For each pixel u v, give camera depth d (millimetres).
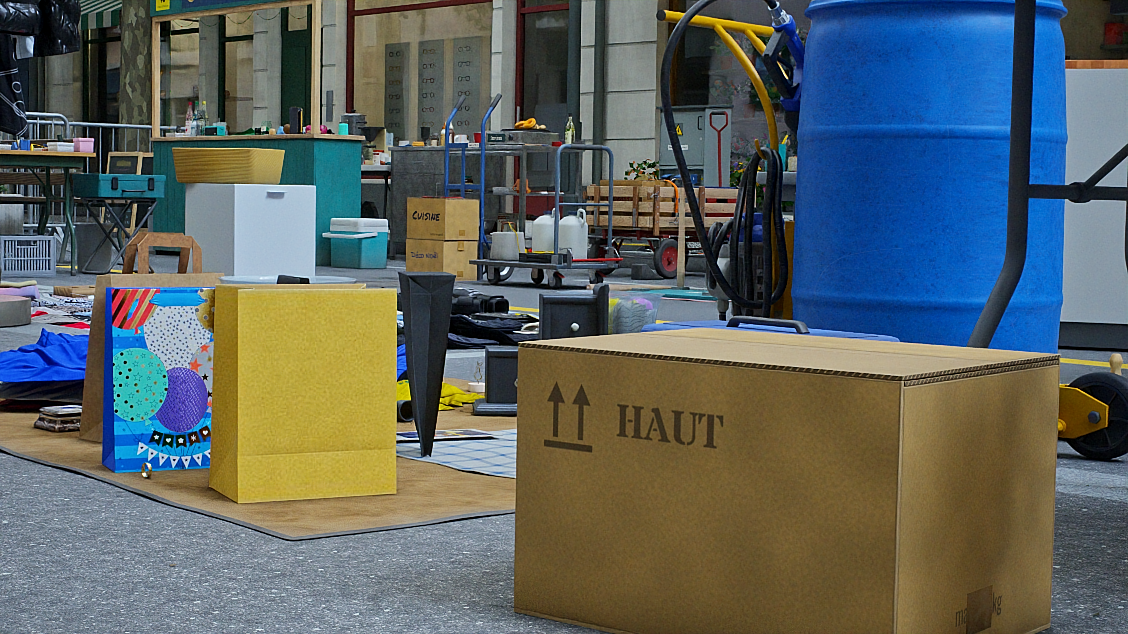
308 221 3771
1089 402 3593
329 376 2236
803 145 3475
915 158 3271
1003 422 1539
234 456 2239
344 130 12542
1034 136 3302
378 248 12151
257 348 2195
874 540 1415
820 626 1450
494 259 10194
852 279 3341
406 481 2383
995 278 3284
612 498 1582
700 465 1519
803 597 1459
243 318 2187
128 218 14366
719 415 1505
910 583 1423
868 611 1421
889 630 1409
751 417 1484
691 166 12940
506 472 2457
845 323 3359
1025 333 3327
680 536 1536
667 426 1540
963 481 1486
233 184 3649
